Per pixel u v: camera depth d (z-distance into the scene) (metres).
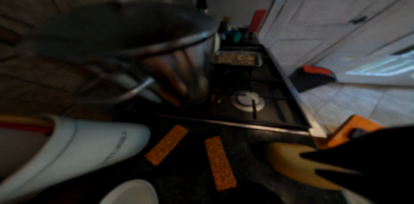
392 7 0.630
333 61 1.072
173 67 0.084
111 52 0.053
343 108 1.136
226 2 0.729
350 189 0.056
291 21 0.789
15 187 0.068
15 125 0.099
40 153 0.076
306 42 0.938
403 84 1.302
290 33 0.877
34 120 0.094
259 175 0.165
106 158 0.129
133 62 0.066
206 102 0.293
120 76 0.078
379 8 0.649
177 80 0.104
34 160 0.073
